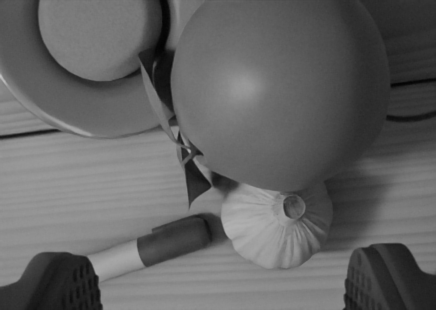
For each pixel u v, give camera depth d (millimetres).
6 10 286
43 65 291
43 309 99
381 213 310
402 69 297
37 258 115
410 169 306
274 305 323
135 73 297
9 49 289
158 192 316
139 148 312
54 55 285
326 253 316
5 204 322
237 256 319
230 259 320
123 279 325
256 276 320
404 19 293
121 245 311
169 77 287
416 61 296
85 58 280
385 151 305
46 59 292
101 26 275
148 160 313
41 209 321
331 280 318
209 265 321
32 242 325
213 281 322
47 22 278
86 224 321
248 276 321
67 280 108
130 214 319
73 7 275
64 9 276
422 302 96
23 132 316
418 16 293
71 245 324
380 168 306
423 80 316
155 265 323
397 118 301
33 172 318
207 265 321
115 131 291
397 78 298
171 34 286
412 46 295
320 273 318
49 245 325
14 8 286
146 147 312
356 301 121
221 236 318
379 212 310
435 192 307
